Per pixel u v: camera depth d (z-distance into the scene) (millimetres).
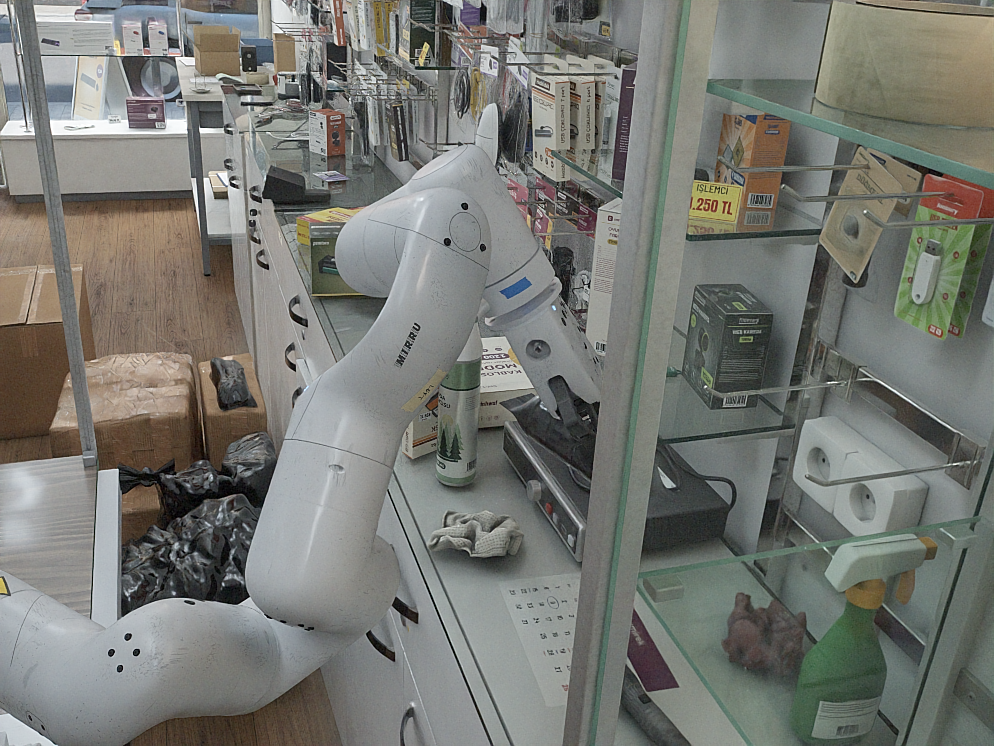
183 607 685
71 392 2875
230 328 4291
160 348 4059
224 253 5211
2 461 3186
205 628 681
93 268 4891
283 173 2622
